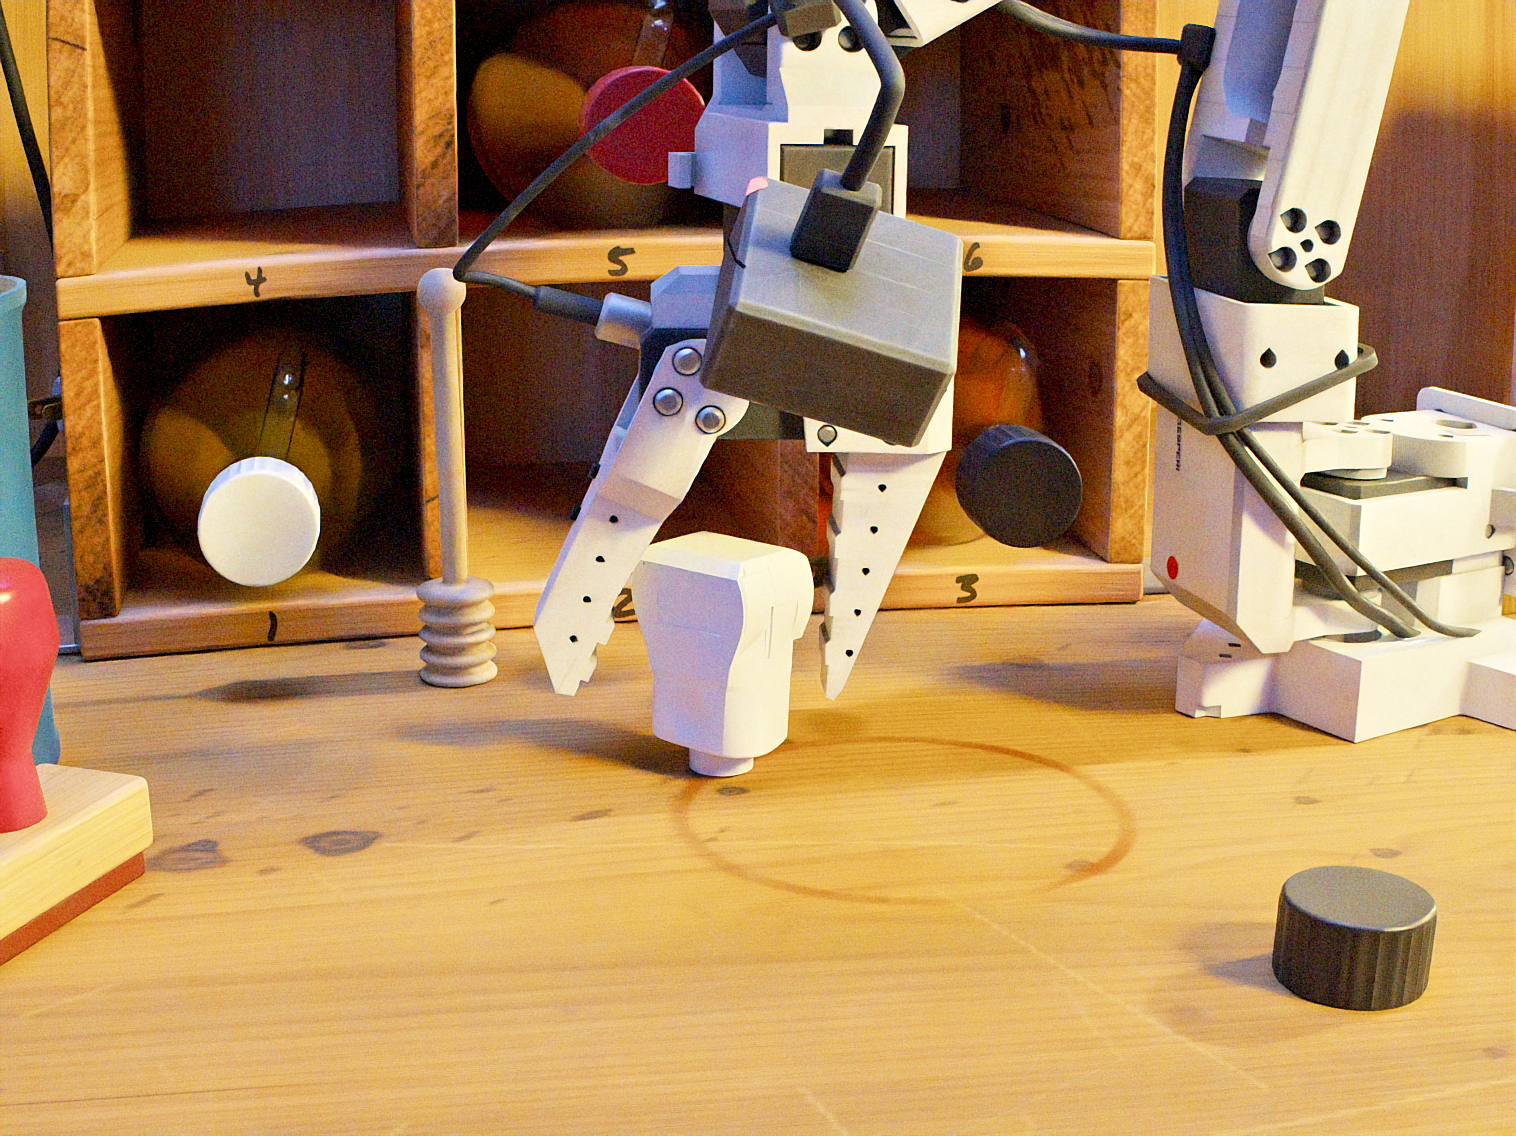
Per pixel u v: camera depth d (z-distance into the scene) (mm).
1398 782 505
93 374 564
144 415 685
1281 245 468
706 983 407
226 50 682
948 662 586
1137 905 439
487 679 570
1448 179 915
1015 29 656
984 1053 381
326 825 481
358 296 728
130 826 445
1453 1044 382
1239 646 554
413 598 606
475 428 756
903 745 525
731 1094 369
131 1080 373
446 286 525
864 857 462
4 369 467
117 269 562
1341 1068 374
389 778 507
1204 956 417
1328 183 464
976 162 718
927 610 632
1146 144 581
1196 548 520
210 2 673
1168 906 438
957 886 448
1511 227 929
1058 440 667
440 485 551
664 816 484
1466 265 934
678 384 459
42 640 406
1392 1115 359
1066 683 570
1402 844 469
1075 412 648
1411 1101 363
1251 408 482
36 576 406
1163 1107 363
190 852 468
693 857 462
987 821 480
